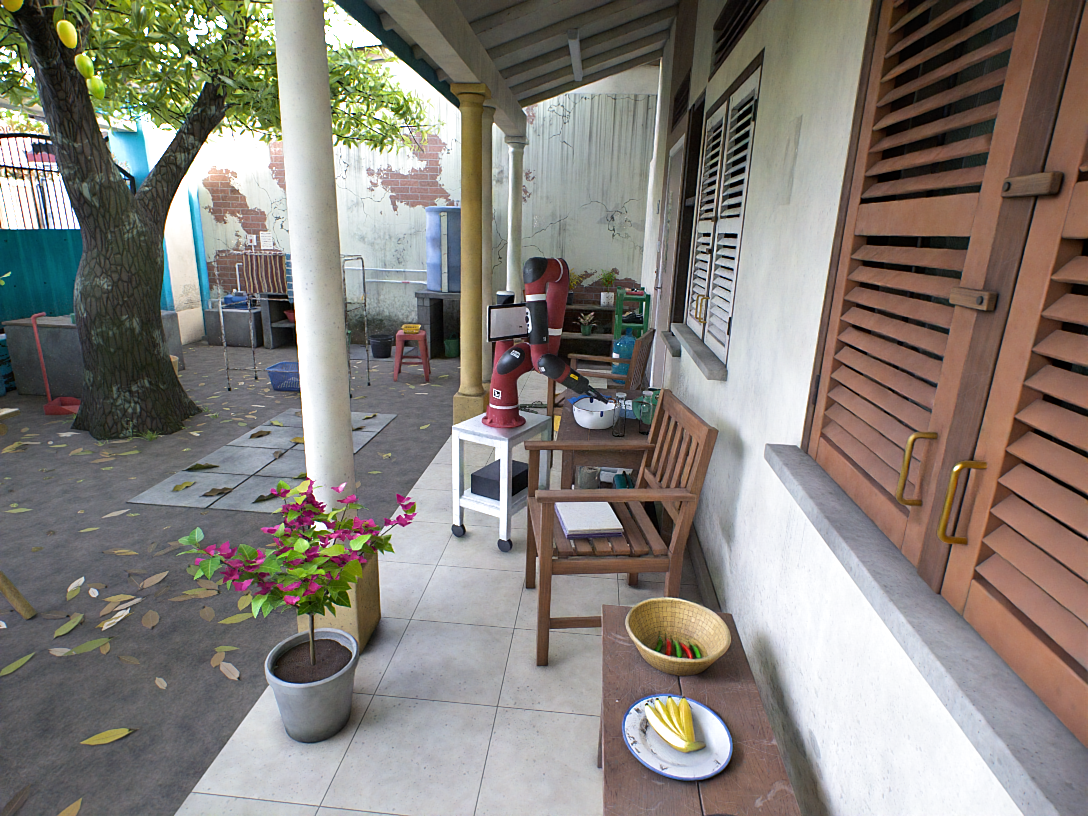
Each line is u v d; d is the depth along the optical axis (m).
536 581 2.635
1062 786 0.583
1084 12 0.677
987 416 0.804
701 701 1.370
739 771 1.194
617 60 5.830
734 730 1.293
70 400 4.833
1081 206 0.668
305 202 1.766
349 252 7.368
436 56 3.213
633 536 2.167
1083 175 0.677
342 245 7.352
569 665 2.133
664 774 1.158
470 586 2.582
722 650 1.422
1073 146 0.682
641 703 1.333
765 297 1.871
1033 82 0.749
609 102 6.657
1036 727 0.654
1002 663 0.752
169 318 5.853
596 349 7.420
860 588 0.965
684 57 4.223
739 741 1.265
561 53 4.916
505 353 2.763
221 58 3.781
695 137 3.733
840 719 1.183
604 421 2.771
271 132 5.496
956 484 0.809
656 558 2.065
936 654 0.764
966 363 0.852
